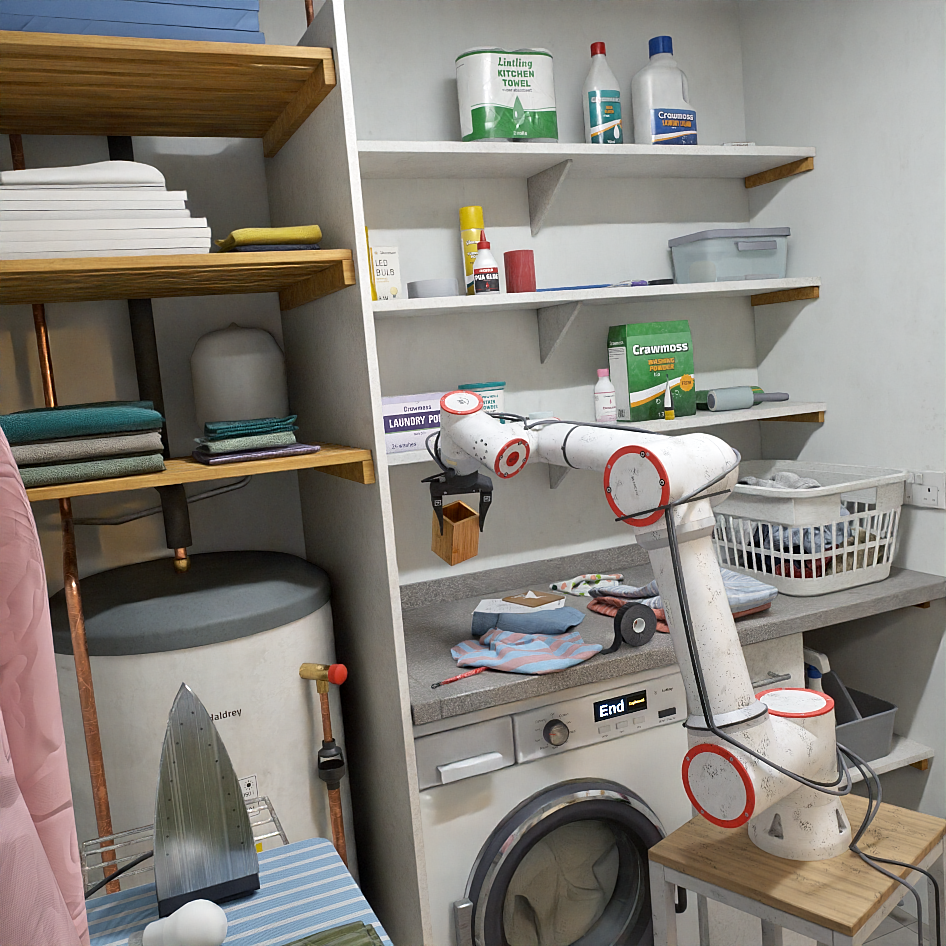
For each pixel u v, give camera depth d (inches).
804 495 78.74
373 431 62.12
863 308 89.82
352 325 63.54
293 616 64.69
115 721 60.66
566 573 96.05
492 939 67.97
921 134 81.65
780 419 101.05
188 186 79.40
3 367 74.83
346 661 76.59
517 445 64.65
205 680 60.87
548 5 91.38
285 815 64.37
